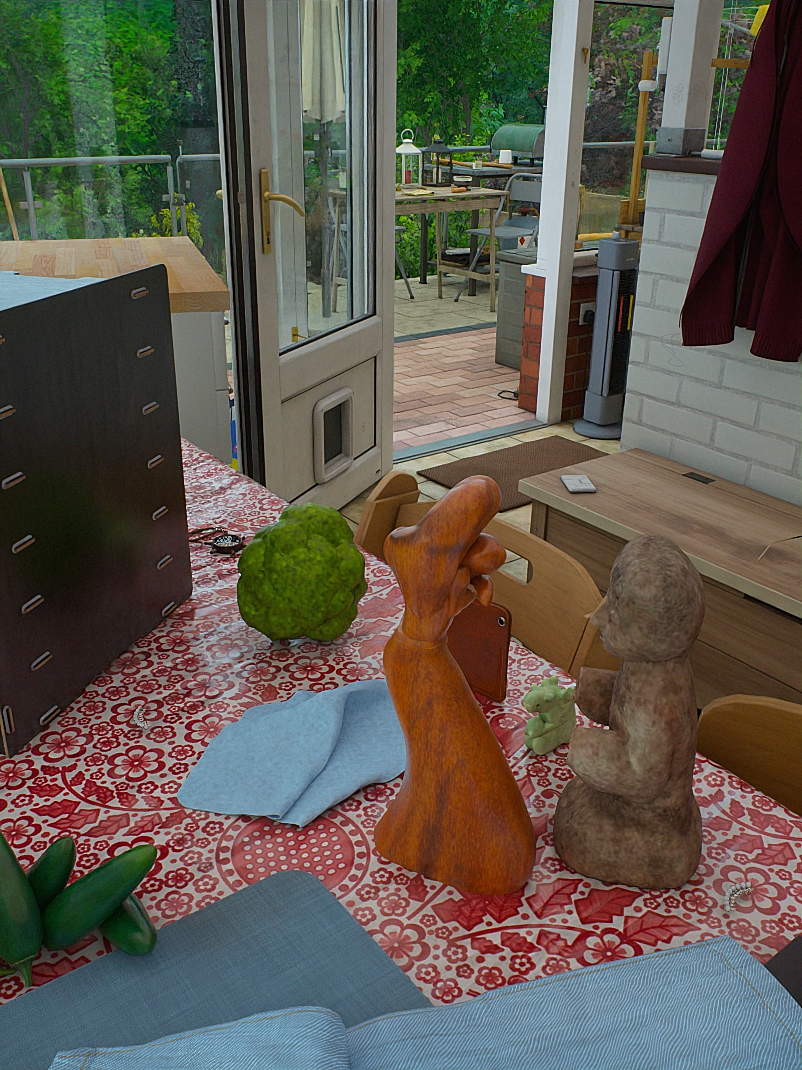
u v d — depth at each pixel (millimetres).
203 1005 642
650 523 2127
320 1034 585
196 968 668
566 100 3701
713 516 2167
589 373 4238
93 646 977
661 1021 630
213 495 1440
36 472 856
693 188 2282
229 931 698
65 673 937
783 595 1833
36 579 876
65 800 826
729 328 2185
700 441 2431
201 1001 644
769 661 1937
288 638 1047
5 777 852
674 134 2306
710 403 2381
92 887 660
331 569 1011
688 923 713
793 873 760
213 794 833
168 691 976
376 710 946
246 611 1035
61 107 34128
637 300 2486
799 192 1974
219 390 1992
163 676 1000
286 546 1006
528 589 1253
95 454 936
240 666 1019
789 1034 616
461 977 667
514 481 3567
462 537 642
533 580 1247
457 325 5928
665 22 2265
